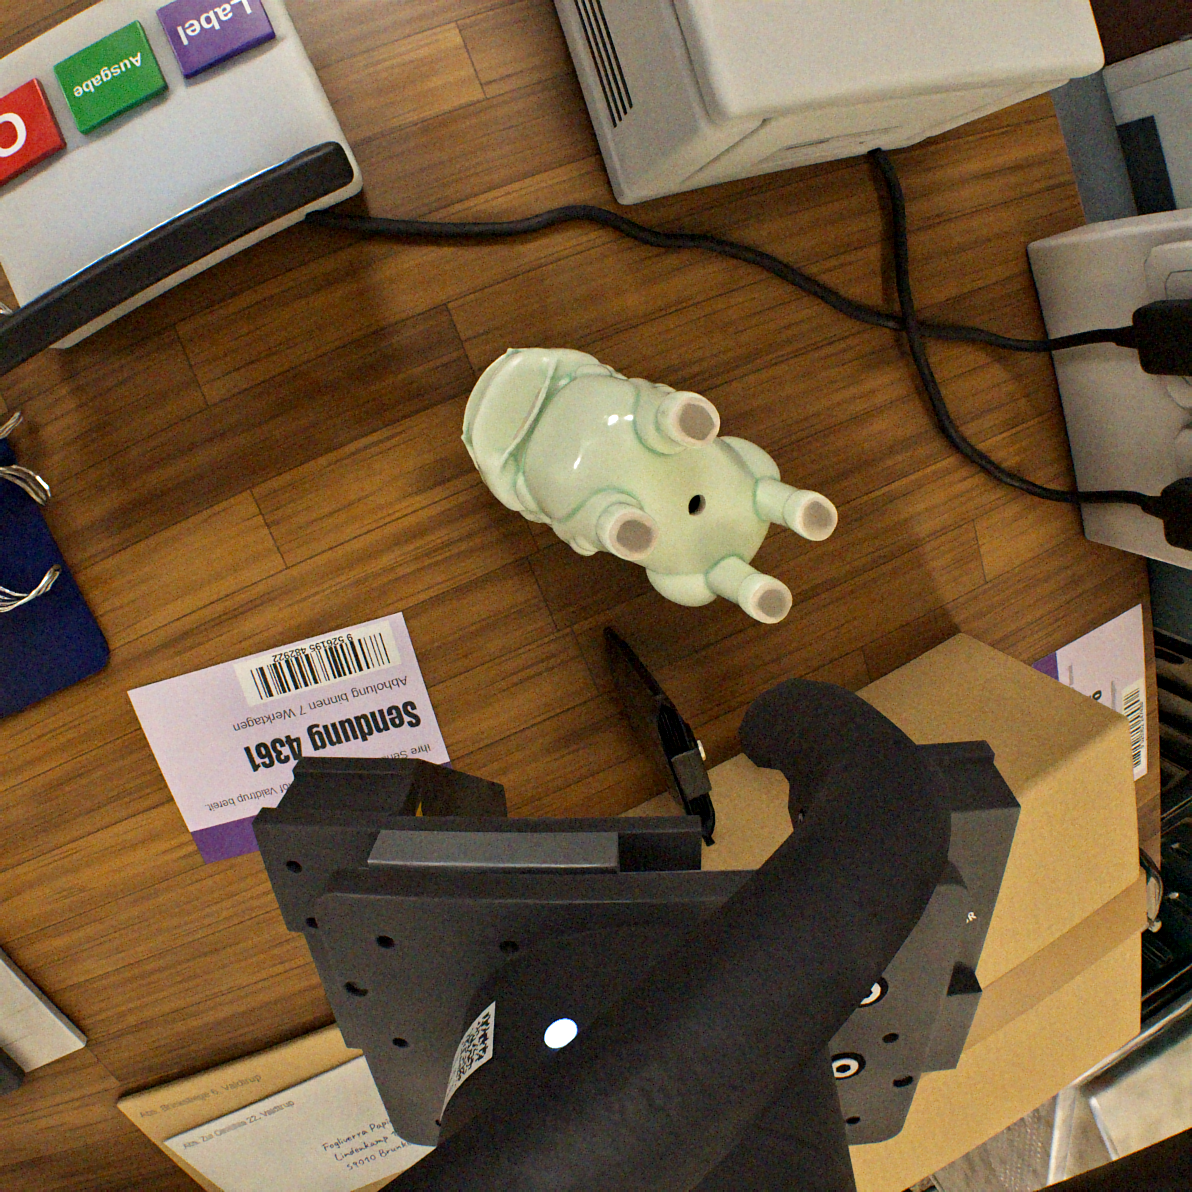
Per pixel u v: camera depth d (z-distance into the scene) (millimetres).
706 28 211
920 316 407
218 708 375
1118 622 492
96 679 358
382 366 355
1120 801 342
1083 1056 397
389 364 356
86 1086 411
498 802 227
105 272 223
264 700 380
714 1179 76
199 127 283
